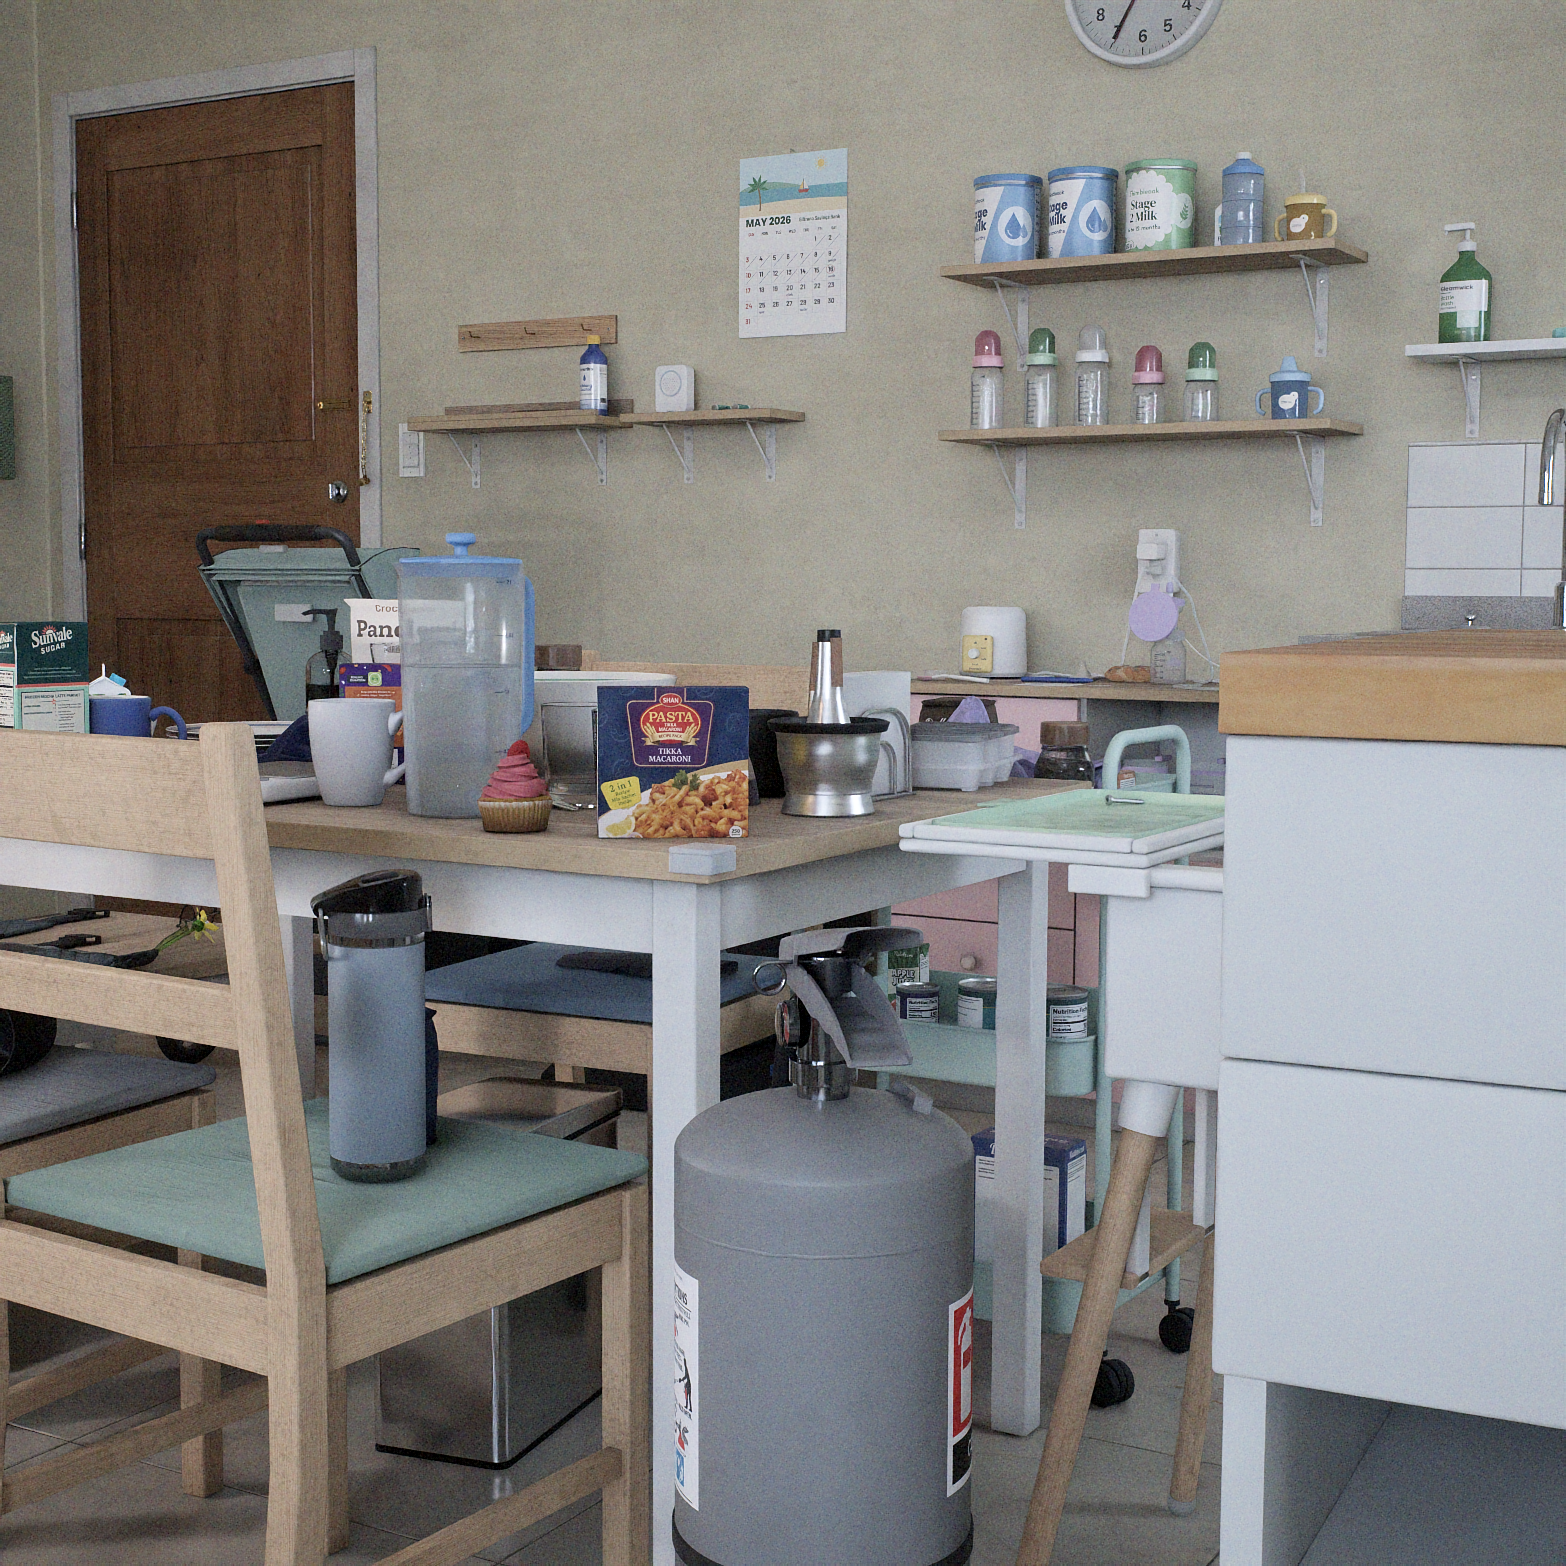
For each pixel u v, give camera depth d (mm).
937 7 4303
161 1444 2027
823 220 4459
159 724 5512
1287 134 3978
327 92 5085
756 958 2993
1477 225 3825
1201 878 1821
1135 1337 2852
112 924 3299
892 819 2079
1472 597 3862
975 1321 2910
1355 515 3969
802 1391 1385
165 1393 2640
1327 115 3940
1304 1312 1065
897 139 4367
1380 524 3948
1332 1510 1255
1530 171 3774
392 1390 2453
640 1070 2681
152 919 3349
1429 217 3864
